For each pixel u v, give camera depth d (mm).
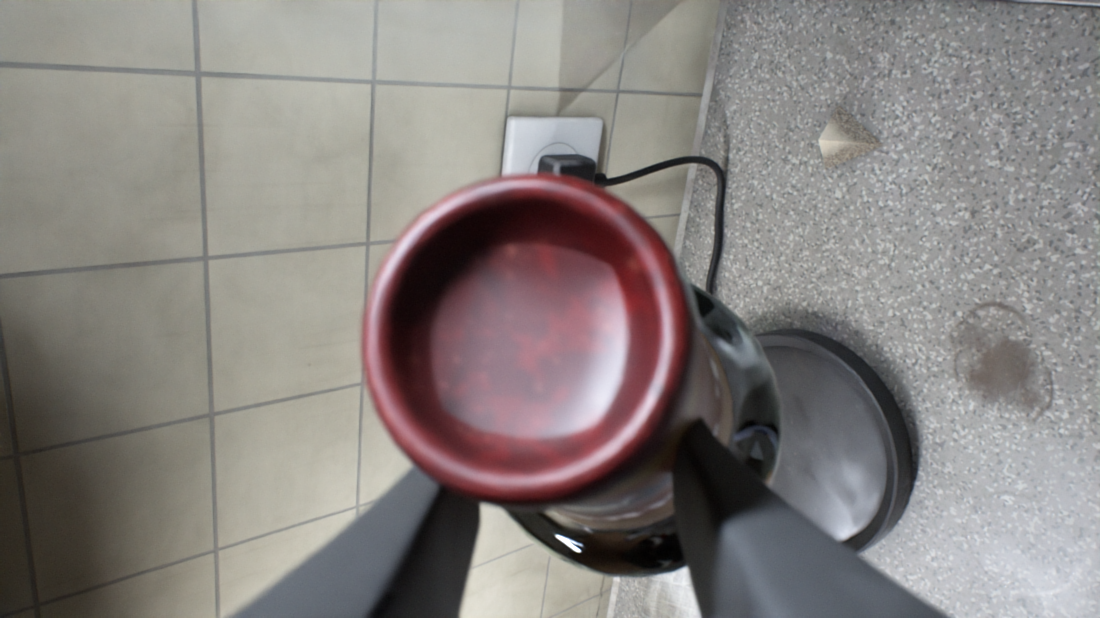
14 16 368
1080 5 453
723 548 64
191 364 476
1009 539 528
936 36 518
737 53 636
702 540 76
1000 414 520
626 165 637
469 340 67
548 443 63
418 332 66
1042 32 472
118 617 507
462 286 67
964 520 549
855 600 52
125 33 396
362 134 490
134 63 403
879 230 565
